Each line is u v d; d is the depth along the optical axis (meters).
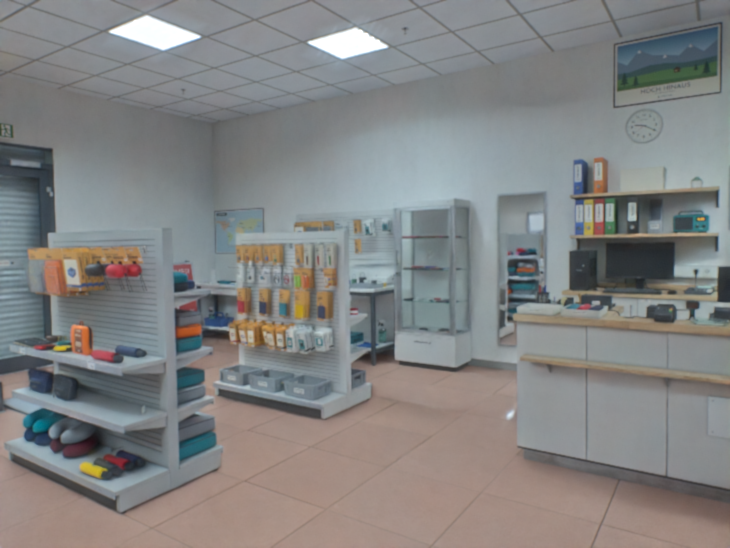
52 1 3.961
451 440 3.632
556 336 3.104
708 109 4.494
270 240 4.718
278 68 5.561
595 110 4.990
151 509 2.748
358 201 6.555
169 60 5.268
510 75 5.426
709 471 2.706
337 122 6.681
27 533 2.537
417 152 6.065
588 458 3.034
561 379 3.099
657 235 4.487
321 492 2.906
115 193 6.746
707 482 2.713
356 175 6.554
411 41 4.864
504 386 4.947
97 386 3.314
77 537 2.495
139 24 4.408
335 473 3.142
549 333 3.126
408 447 3.520
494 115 5.539
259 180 7.491
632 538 2.415
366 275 6.537
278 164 7.275
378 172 6.373
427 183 6.011
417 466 3.222
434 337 5.576
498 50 5.133
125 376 3.134
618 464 2.946
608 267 4.794
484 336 5.710
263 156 7.427
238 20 4.350
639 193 4.549
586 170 4.991
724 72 4.420
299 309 4.415
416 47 5.020
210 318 7.711
